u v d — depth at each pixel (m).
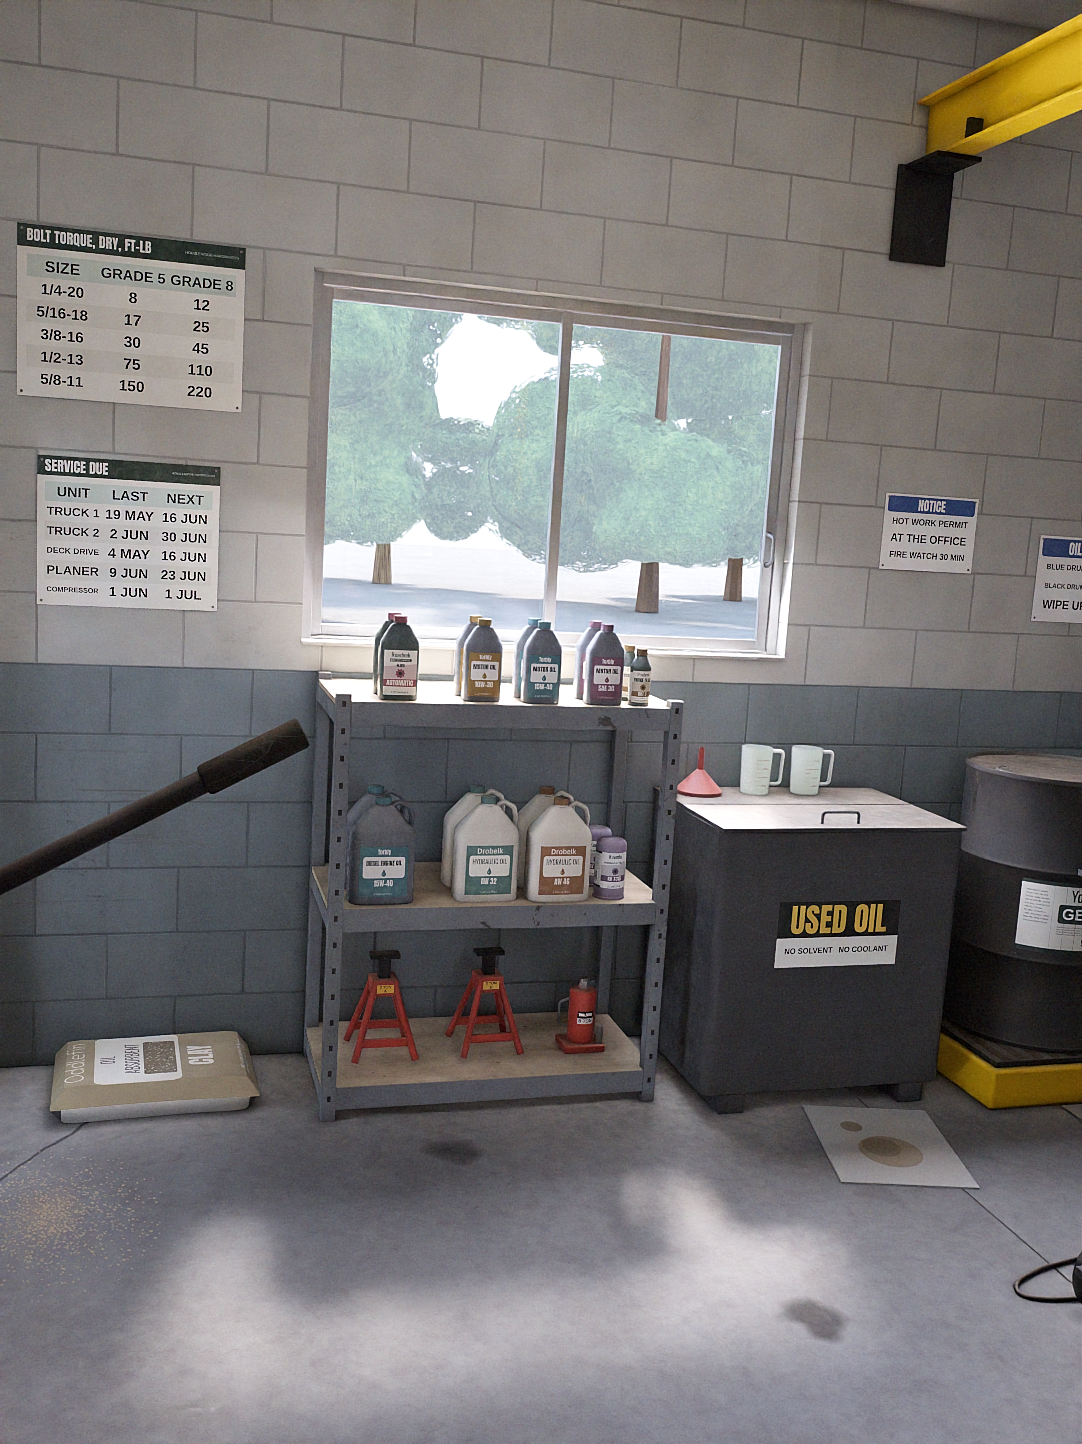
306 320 3.897
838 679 4.549
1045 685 4.776
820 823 3.972
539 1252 3.165
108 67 3.653
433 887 3.960
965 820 4.399
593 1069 4.001
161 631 3.923
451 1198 3.391
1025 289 4.510
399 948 4.274
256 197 3.808
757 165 4.190
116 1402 2.550
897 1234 3.348
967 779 4.408
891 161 4.309
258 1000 4.176
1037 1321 3.007
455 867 3.829
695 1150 3.736
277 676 4.035
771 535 4.452
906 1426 2.621
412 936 4.280
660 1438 2.543
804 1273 3.145
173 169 3.737
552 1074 3.946
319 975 4.175
